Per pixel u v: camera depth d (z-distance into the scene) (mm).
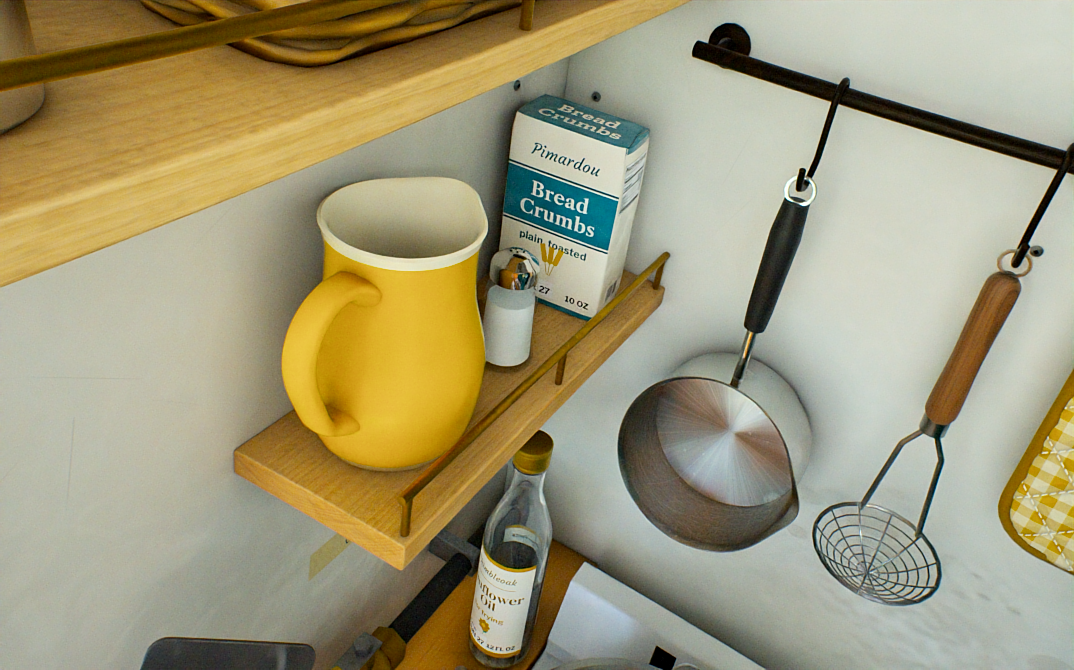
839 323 704
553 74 707
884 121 626
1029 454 620
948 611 766
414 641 848
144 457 483
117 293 425
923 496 732
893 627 800
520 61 406
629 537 915
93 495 464
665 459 790
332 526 524
